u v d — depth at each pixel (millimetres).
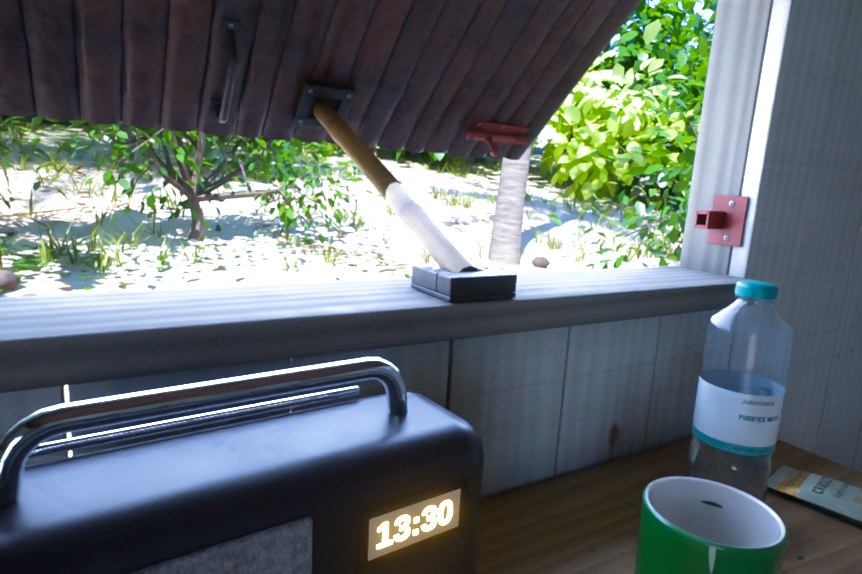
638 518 508
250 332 368
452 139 908
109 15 576
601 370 586
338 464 267
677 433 680
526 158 6913
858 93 743
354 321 406
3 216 5926
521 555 448
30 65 600
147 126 705
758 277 705
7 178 4536
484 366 503
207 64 663
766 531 356
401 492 280
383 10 669
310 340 391
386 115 814
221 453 265
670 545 333
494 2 706
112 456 258
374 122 818
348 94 742
